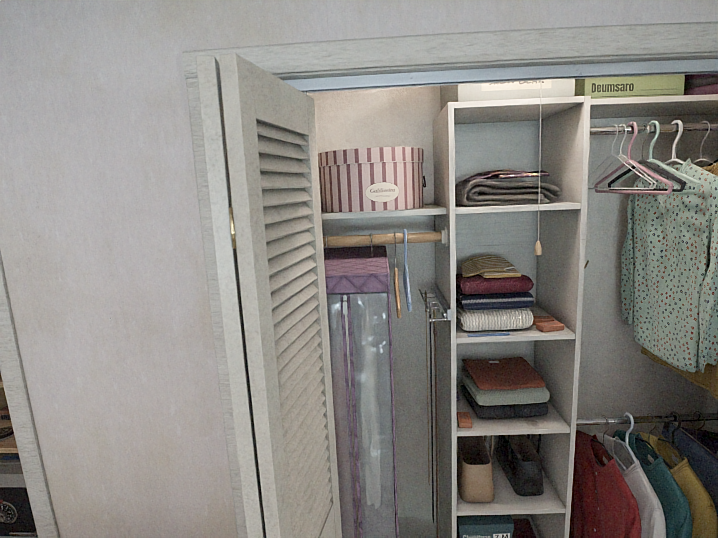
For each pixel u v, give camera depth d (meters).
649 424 1.772
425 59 0.877
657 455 1.418
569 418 1.399
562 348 1.439
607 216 1.629
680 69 0.898
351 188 1.310
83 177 0.962
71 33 0.907
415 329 1.740
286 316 0.843
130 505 1.111
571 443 1.398
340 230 1.663
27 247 0.997
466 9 0.868
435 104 1.584
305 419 0.929
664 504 1.362
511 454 1.583
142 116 0.933
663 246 1.362
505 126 1.568
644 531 1.340
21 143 0.954
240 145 0.648
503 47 0.864
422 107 1.588
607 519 1.417
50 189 0.970
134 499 1.107
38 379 1.057
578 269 1.299
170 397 1.050
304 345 0.938
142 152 0.947
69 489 1.111
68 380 1.054
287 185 0.822
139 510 1.112
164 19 0.895
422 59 0.877
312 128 0.959
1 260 1.002
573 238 1.325
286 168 0.822
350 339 1.168
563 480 1.460
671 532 1.319
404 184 1.325
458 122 1.525
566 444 1.428
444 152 1.333
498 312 1.391
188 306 1.006
